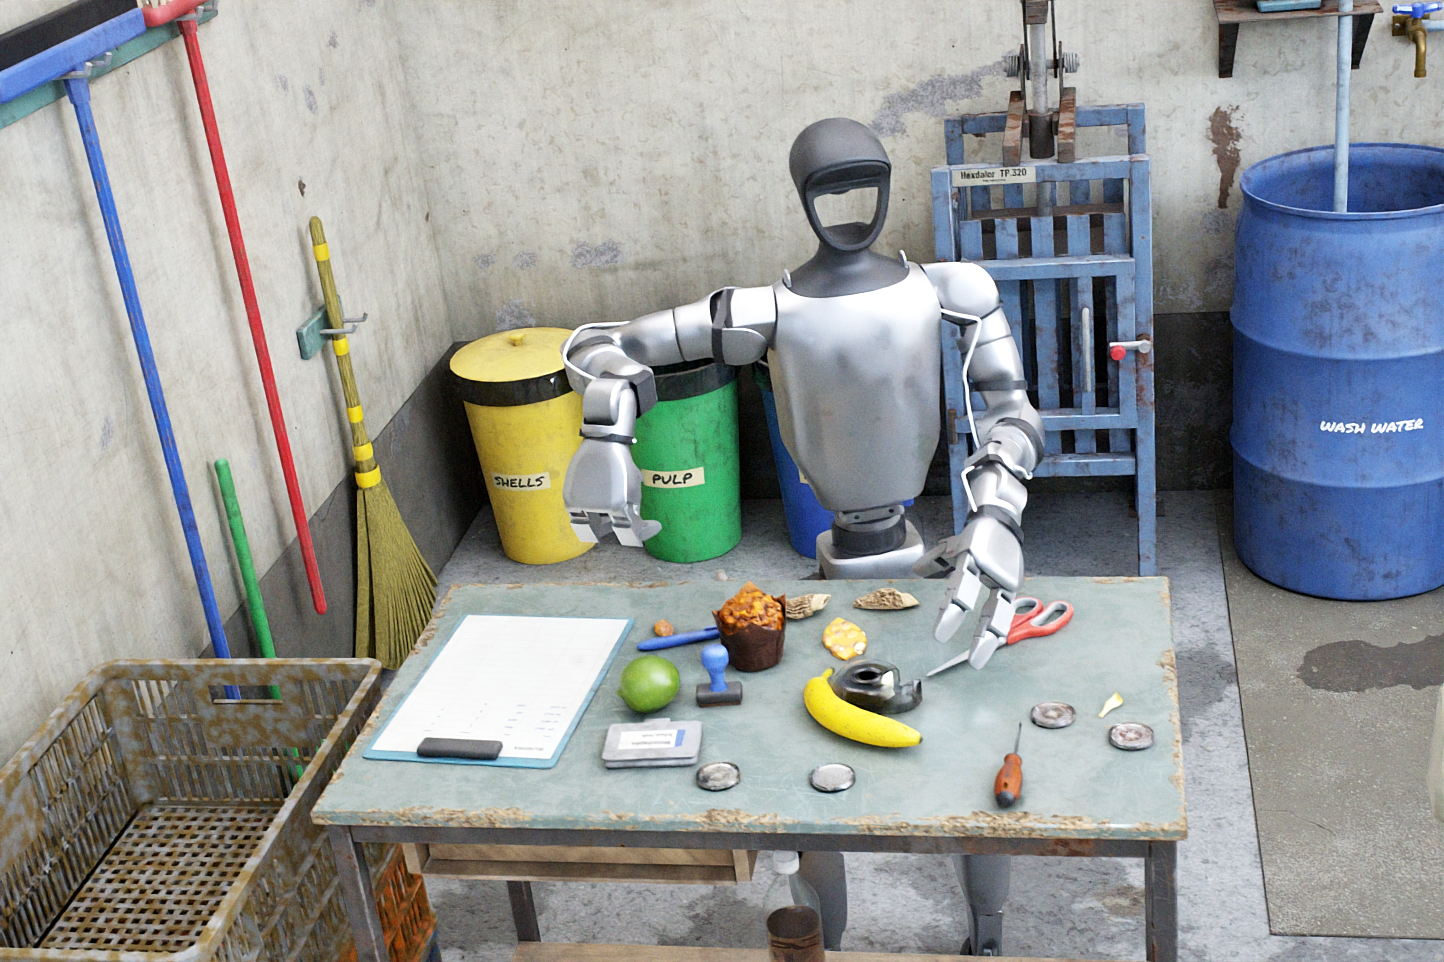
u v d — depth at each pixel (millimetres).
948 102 3851
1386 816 3003
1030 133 3563
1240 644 3519
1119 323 3482
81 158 2753
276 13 3415
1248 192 3463
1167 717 1959
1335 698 3321
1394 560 3554
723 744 2008
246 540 3159
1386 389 3405
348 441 3688
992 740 1957
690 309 2276
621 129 4005
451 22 3972
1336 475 3502
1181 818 1801
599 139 4024
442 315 4225
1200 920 2834
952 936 2865
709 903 3005
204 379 3109
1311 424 3485
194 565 2966
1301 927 2787
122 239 2747
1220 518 3981
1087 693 2018
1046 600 2208
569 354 2245
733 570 4027
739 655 2125
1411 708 3266
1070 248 3485
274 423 3259
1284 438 3539
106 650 2787
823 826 1865
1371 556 3553
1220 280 3907
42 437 2635
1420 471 3479
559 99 4001
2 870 2311
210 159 3149
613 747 2000
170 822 2609
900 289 2255
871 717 1963
